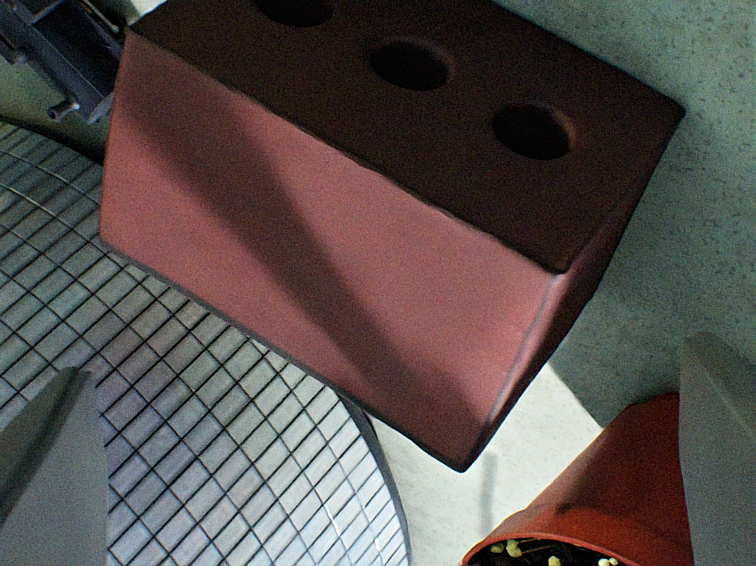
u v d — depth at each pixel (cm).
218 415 26.5
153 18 19.2
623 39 20.6
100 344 25.7
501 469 28.7
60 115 25.4
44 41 25.6
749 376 10.2
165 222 21.2
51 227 27.0
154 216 21.2
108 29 26.4
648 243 22.8
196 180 20.1
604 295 24.1
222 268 21.1
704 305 22.9
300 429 27.8
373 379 20.6
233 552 26.0
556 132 19.9
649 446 22.5
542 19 21.2
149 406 25.6
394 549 30.3
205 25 19.4
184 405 26.1
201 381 26.5
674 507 21.1
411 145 18.4
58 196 27.6
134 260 22.3
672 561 20.0
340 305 20.0
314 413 28.1
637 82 20.7
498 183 18.3
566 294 19.3
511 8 21.4
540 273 17.4
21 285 25.9
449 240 17.9
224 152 19.3
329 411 28.5
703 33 19.7
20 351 24.9
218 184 19.9
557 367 25.9
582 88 20.2
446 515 30.9
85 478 10.8
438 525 31.4
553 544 21.2
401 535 30.5
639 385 24.9
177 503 25.3
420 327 19.3
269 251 20.2
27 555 9.0
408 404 20.5
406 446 30.2
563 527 20.6
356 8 20.5
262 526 26.6
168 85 19.1
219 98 18.7
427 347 19.5
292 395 27.8
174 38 19.0
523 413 27.2
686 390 11.3
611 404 25.6
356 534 28.9
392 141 18.4
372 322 19.8
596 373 25.4
